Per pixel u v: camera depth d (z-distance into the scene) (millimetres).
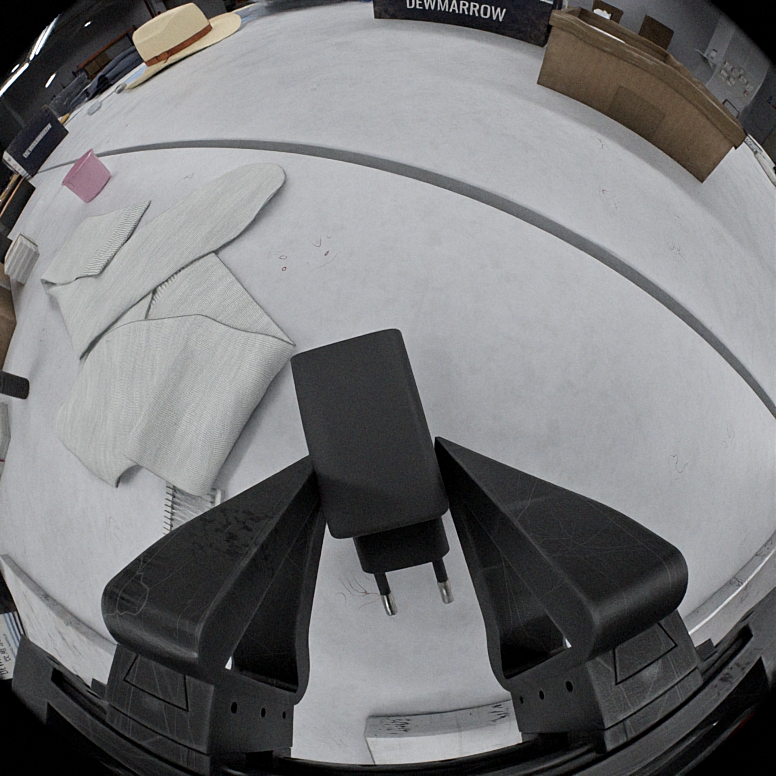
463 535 73
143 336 120
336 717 81
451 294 122
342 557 102
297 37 231
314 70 184
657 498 98
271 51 219
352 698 85
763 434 95
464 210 132
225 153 156
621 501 100
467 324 119
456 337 118
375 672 89
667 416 106
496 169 138
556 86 160
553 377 113
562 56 126
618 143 148
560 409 110
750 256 125
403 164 143
